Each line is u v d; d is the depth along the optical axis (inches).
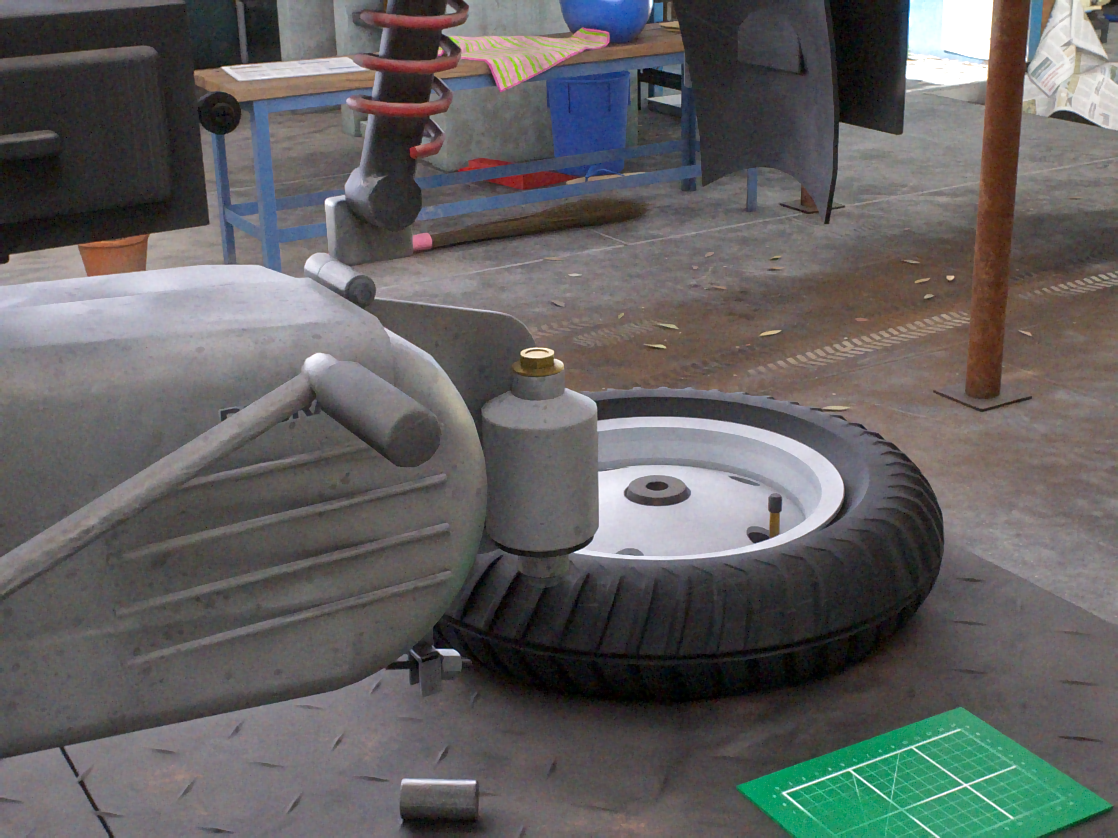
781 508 46.58
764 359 119.84
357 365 23.59
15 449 23.84
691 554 46.09
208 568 25.75
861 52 34.83
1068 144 189.58
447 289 139.30
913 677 43.80
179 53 24.63
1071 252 145.38
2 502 24.00
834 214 160.77
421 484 26.79
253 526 25.44
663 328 127.49
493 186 176.41
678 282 139.52
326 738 41.67
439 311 32.26
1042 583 84.89
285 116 219.93
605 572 42.28
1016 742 40.68
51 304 26.44
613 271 143.31
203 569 25.72
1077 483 97.00
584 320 129.98
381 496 26.47
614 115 178.32
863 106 35.13
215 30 263.19
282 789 39.55
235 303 26.79
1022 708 42.13
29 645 24.90
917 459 101.12
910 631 46.21
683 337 125.23
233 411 24.77
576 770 40.00
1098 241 148.67
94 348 24.41
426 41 27.86
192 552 25.55
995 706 42.31
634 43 151.11
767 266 143.57
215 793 39.46
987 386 110.06
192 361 24.68
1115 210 159.41
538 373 31.85
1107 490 95.92
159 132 24.39
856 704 42.57
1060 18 215.83
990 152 104.66
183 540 24.90
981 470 99.23
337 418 23.16
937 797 38.37
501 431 31.85
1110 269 139.93
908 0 33.42
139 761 40.88
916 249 147.66
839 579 42.76
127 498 23.51
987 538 90.17
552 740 41.31
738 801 38.59
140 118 24.17
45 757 41.16
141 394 24.35
